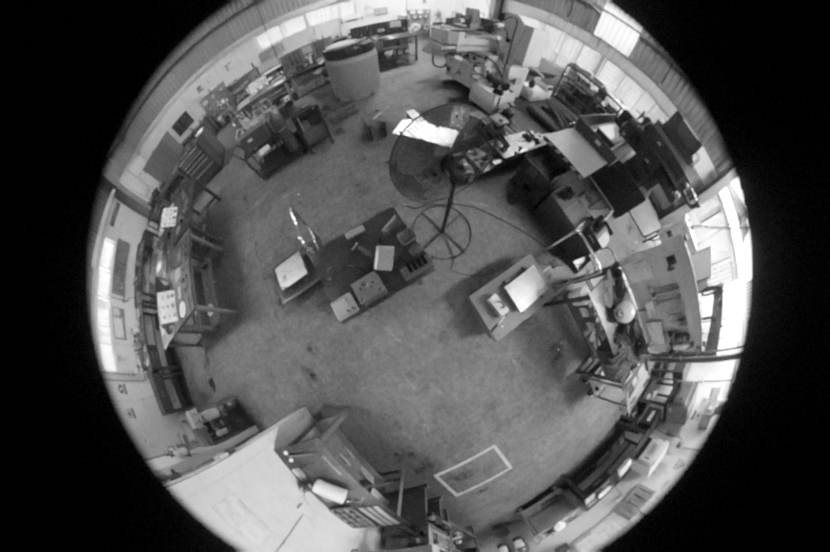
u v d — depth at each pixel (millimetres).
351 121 2762
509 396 1904
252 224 2361
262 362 1958
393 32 2579
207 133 2047
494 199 2407
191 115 1912
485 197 2411
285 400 1864
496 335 1773
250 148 1895
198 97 1641
